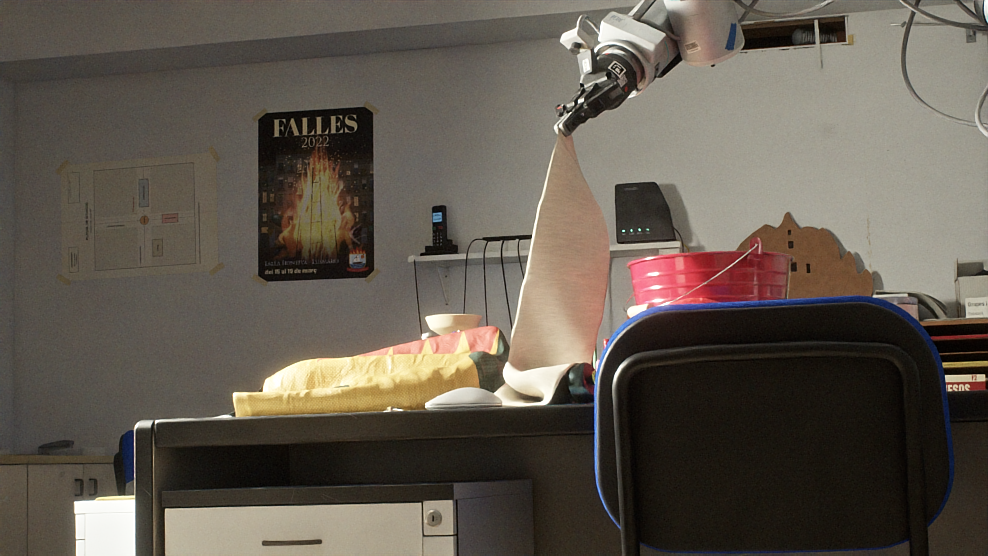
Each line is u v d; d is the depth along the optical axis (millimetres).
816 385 2015
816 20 5585
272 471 2848
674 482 2065
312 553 2339
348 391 2441
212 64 6020
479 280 5758
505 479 2837
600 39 2599
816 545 2027
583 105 2489
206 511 2379
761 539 2039
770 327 2019
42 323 6105
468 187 5800
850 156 5521
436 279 5792
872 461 2014
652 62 2575
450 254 5593
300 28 5664
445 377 2444
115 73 6113
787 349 1998
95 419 6021
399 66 5900
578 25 2565
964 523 2666
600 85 2536
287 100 5981
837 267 5438
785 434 2024
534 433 2272
